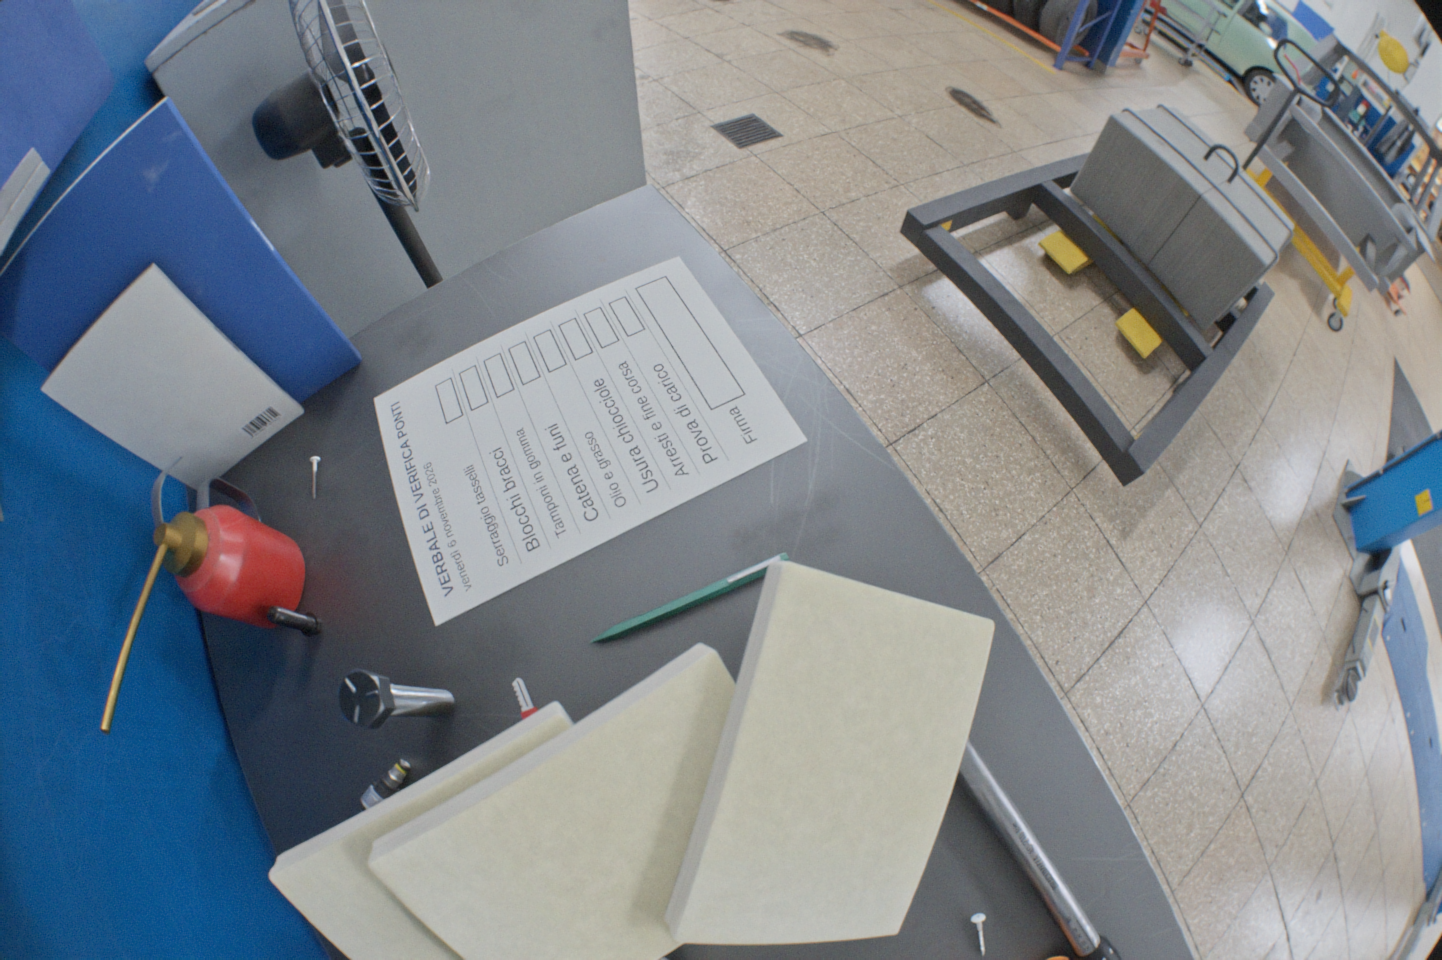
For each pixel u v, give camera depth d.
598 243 0.473
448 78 0.780
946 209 1.457
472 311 0.446
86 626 0.210
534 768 0.224
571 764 0.231
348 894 0.199
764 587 0.272
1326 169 1.420
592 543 0.367
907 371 1.456
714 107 1.968
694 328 0.433
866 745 0.261
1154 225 1.302
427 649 0.339
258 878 0.251
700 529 0.372
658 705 0.249
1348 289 1.599
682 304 0.442
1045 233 1.715
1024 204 1.649
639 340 0.428
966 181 1.809
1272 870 0.814
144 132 0.154
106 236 0.178
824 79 2.093
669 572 0.361
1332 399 1.497
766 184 1.755
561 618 0.349
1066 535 1.275
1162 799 0.987
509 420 0.403
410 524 0.372
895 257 1.624
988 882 0.276
